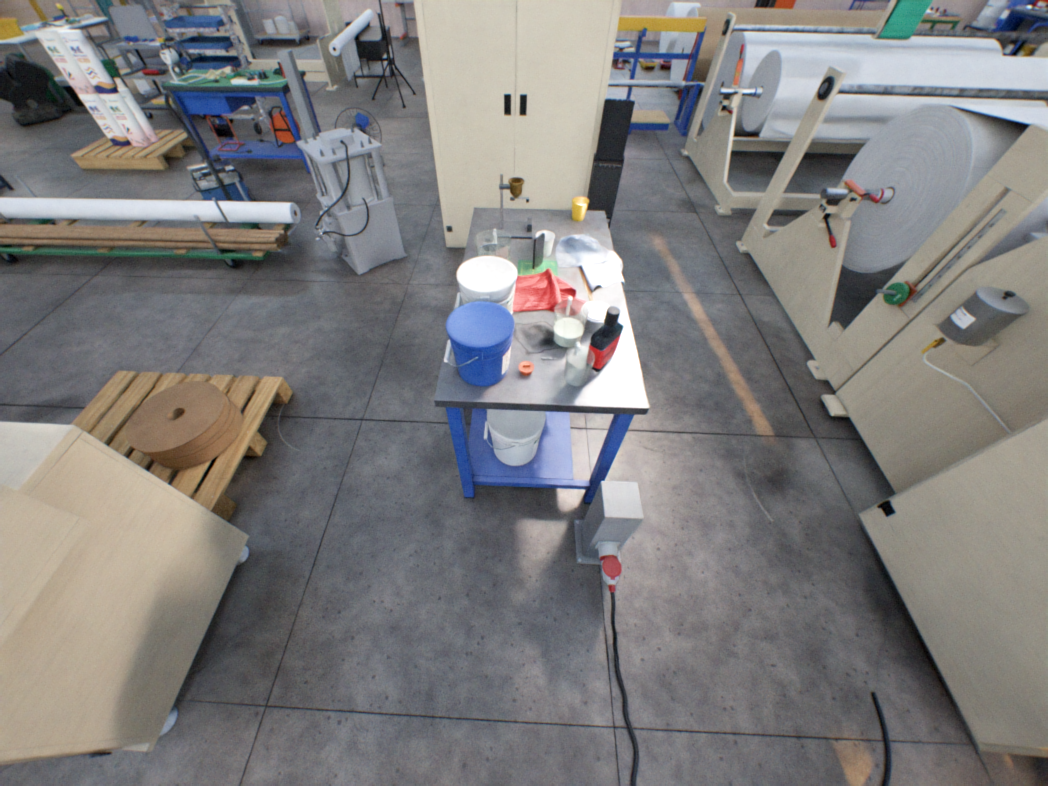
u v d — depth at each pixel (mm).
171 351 2567
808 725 1395
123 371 2264
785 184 2871
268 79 3816
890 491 1964
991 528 1266
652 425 2213
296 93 3738
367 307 2856
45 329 2699
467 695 1448
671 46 7510
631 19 4446
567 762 1334
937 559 1427
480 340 1143
